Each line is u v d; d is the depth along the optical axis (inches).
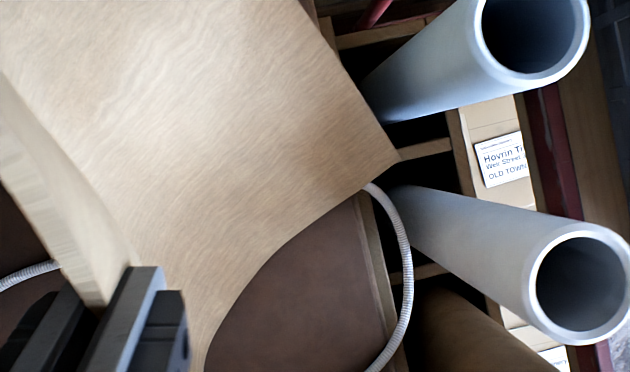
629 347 15.45
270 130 10.22
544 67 8.17
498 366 11.52
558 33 8.25
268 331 12.39
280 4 9.16
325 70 10.19
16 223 11.86
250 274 12.03
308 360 12.49
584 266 9.08
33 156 2.79
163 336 4.02
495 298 9.24
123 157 8.28
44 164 3.07
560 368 33.74
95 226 4.04
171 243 10.07
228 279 11.68
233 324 12.32
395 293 19.07
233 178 10.36
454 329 14.07
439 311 15.55
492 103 31.22
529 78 7.71
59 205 3.02
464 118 31.12
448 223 11.46
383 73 13.41
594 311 8.40
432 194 14.23
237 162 10.18
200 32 8.29
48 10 7.03
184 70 8.24
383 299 14.38
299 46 9.70
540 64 8.48
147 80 7.85
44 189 2.81
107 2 7.42
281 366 12.44
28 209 2.87
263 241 11.83
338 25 43.60
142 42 7.65
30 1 6.91
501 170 31.31
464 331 13.71
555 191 14.46
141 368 3.74
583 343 7.96
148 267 4.54
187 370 4.40
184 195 9.77
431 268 17.48
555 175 14.27
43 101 7.20
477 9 7.60
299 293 12.41
